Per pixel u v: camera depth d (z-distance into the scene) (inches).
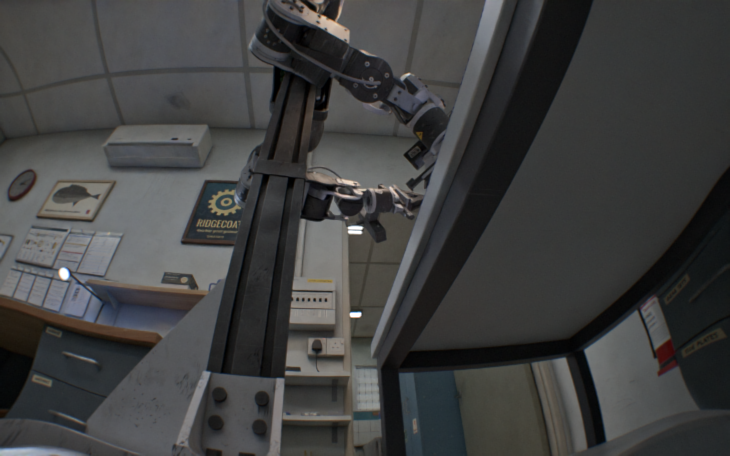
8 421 4.01
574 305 23.44
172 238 73.38
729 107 9.88
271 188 14.50
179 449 5.61
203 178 88.29
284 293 11.21
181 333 9.41
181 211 79.32
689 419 2.71
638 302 21.33
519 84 8.60
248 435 7.68
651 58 8.90
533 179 13.39
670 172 13.20
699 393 16.34
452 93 100.74
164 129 89.74
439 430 90.37
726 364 15.10
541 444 53.12
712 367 15.81
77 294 58.89
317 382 53.91
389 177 96.40
